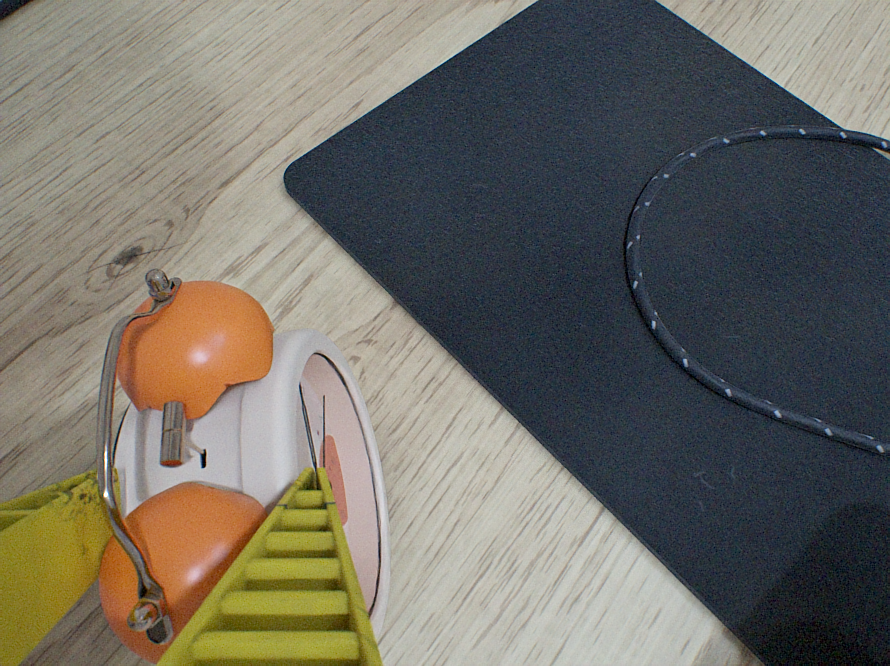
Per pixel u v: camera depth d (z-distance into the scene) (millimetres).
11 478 245
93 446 251
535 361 264
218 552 138
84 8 343
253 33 339
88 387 260
